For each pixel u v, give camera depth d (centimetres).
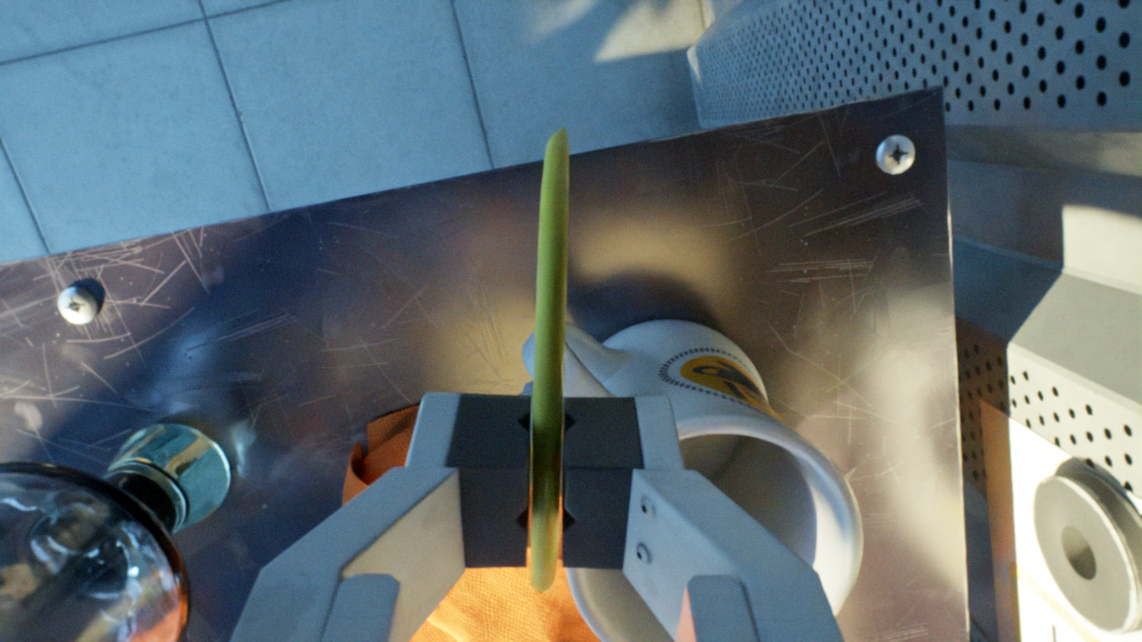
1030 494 35.0
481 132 102.2
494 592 34.5
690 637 7.0
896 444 34.3
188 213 104.1
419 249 31.3
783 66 58.6
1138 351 28.2
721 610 7.0
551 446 9.7
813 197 31.1
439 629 35.9
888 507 35.2
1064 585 31.5
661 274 31.8
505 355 32.6
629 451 9.2
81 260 31.0
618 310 32.2
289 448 33.6
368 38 98.5
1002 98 30.6
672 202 31.0
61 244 104.8
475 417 9.6
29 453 33.3
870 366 33.2
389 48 98.9
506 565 9.7
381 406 33.1
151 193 103.2
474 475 8.9
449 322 32.2
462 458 8.9
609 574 24.5
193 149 101.7
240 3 96.9
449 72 99.9
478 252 31.4
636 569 9.4
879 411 33.8
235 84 99.6
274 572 7.2
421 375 32.8
